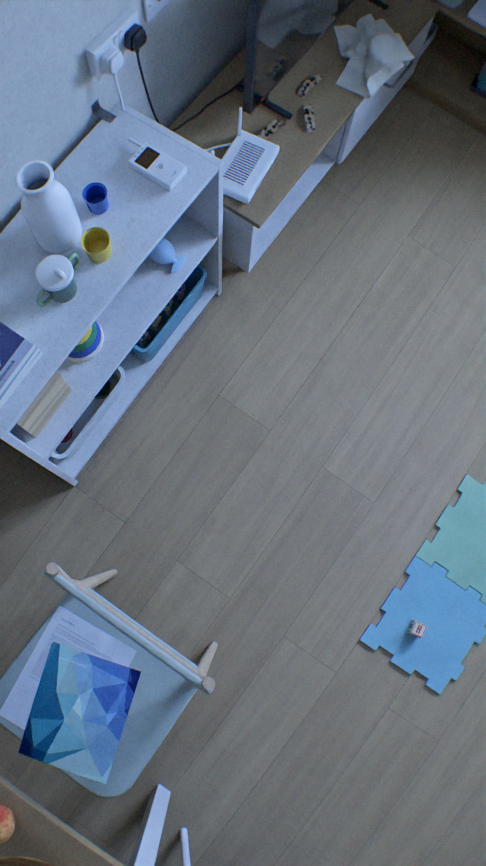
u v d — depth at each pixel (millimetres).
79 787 1914
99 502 2080
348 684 1981
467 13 1943
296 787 1920
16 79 1204
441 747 1943
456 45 2335
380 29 1906
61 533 2061
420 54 2300
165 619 2015
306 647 2002
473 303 2214
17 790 1240
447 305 2212
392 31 1907
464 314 2206
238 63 1876
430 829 1892
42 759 1510
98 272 1433
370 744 1945
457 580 2031
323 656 1997
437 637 1998
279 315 2199
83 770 1506
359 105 1888
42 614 2014
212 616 2018
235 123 1834
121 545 2056
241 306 2204
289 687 1978
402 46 1892
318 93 1857
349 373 2164
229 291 2214
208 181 1490
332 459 2111
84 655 1557
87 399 1730
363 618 2019
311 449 2116
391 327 2195
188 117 1837
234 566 2047
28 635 2001
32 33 1152
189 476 2098
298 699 1972
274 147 1781
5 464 2100
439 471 2106
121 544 2057
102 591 2029
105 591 2029
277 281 2222
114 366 1747
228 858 1876
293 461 2109
